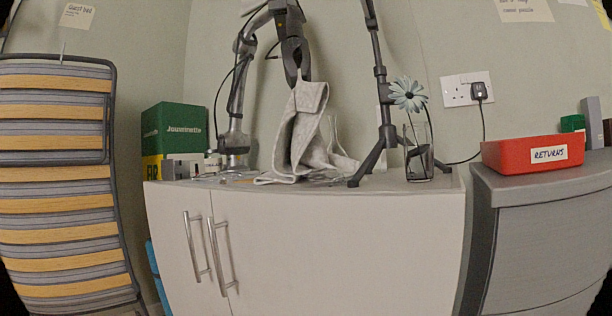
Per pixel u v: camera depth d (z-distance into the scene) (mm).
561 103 378
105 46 864
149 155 965
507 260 195
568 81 355
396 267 264
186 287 567
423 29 602
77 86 549
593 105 255
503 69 482
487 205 293
